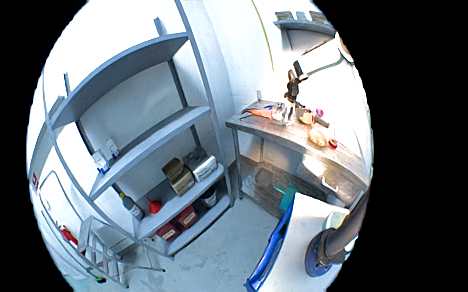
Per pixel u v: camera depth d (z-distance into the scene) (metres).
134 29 0.417
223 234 0.919
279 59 0.502
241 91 1.011
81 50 0.204
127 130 0.682
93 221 0.606
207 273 0.660
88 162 0.532
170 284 0.610
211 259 0.759
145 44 0.299
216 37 0.798
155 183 0.938
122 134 0.666
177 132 0.523
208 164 0.785
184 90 0.839
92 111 0.472
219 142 0.699
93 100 0.408
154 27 0.494
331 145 0.216
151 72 0.645
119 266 0.735
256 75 0.765
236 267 0.630
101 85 0.345
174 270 0.732
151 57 0.457
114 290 0.400
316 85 0.345
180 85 0.784
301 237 0.206
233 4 0.404
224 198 1.105
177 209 0.682
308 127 0.368
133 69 0.471
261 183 0.930
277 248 0.425
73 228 0.413
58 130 0.274
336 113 0.262
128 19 0.335
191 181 0.775
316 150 0.261
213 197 0.996
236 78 0.966
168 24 0.536
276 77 0.611
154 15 0.432
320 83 0.305
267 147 1.075
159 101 0.758
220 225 1.003
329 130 0.272
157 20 0.468
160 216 0.672
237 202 1.134
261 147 1.084
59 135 0.291
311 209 0.249
